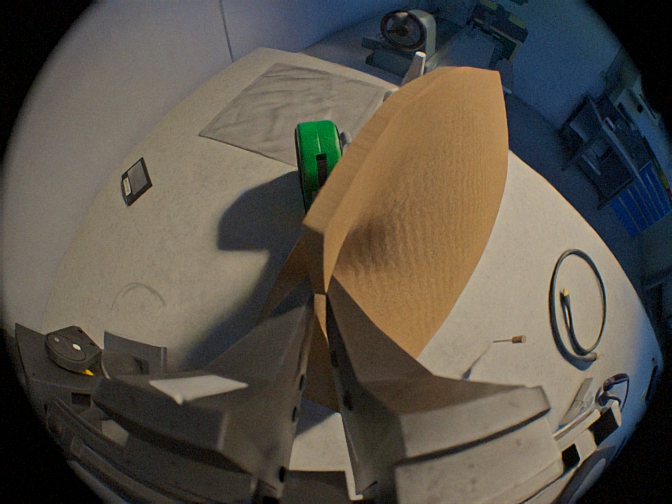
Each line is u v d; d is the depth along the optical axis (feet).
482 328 0.663
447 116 0.266
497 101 0.420
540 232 0.794
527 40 3.868
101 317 0.583
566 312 0.686
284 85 0.963
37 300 0.501
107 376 0.343
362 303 0.408
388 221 0.335
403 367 0.166
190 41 0.771
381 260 0.384
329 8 1.378
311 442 0.534
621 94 2.168
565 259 0.763
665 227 2.804
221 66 1.071
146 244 0.688
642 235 4.496
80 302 0.583
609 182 4.354
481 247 0.503
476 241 0.464
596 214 4.608
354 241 0.346
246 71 1.013
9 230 0.263
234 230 0.723
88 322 0.565
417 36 1.067
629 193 3.423
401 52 1.253
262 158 0.817
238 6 0.815
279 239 0.722
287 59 1.056
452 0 1.413
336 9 1.446
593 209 4.652
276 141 0.842
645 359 0.554
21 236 0.355
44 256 0.536
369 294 0.407
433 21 1.031
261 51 1.094
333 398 0.555
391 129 0.169
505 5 3.287
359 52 1.542
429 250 0.405
